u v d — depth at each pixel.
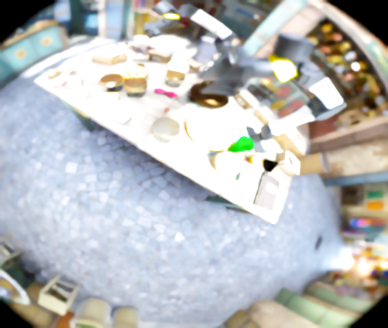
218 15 1.438
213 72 0.213
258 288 1.247
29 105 0.762
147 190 1.133
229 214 1.354
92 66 0.420
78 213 0.864
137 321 0.489
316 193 2.259
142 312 0.698
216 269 1.145
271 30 0.763
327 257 2.342
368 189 2.351
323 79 0.136
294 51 0.096
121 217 0.999
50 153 0.857
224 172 0.439
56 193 0.821
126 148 1.147
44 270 0.512
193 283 1.016
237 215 1.384
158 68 0.555
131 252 0.936
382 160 0.918
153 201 1.127
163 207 1.146
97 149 1.046
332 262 2.616
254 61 0.147
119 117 0.402
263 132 0.519
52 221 0.743
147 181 1.150
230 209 1.267
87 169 0.980
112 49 0.395
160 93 0.515
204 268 1.109
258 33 0.917
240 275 1.215
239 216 1.390
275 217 0.580
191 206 1.236
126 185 1.078
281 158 0.631
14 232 0.495
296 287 1.571
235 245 1.294
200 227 1.211
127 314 0.543
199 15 0.178
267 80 1.794
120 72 0.432
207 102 0.504
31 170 0.745
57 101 0.931
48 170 0.826
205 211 1.269
